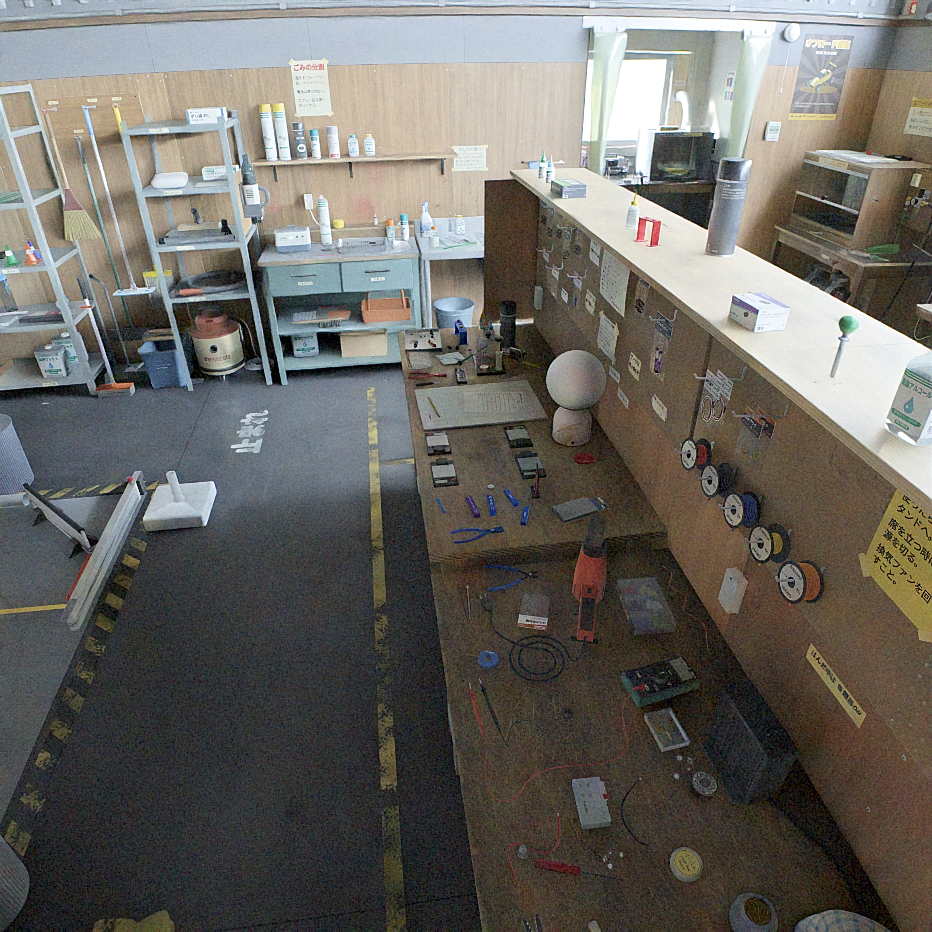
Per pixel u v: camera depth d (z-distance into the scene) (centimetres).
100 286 414.1
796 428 106.9
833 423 79.8
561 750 116.1
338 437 359.4
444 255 383.4
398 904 160.5
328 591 257.2
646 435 171.7
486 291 277.2
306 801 183.9
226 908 159.2
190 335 406.4
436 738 201.3
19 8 327.0
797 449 107.2
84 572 253.9
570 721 121.2
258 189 362.8
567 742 117.4
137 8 336.3
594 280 201.8
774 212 454.3
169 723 205.7
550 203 198.8
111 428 371.0
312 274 374.1
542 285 266.5
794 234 430.0
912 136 395.9
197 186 352.6
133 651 231.0
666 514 163.2
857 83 412.4
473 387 230.4
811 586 100.6
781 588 105.7
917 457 72.2
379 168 401.2
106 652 230.5
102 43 342.4
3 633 237.7
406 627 240.8
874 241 392.6
